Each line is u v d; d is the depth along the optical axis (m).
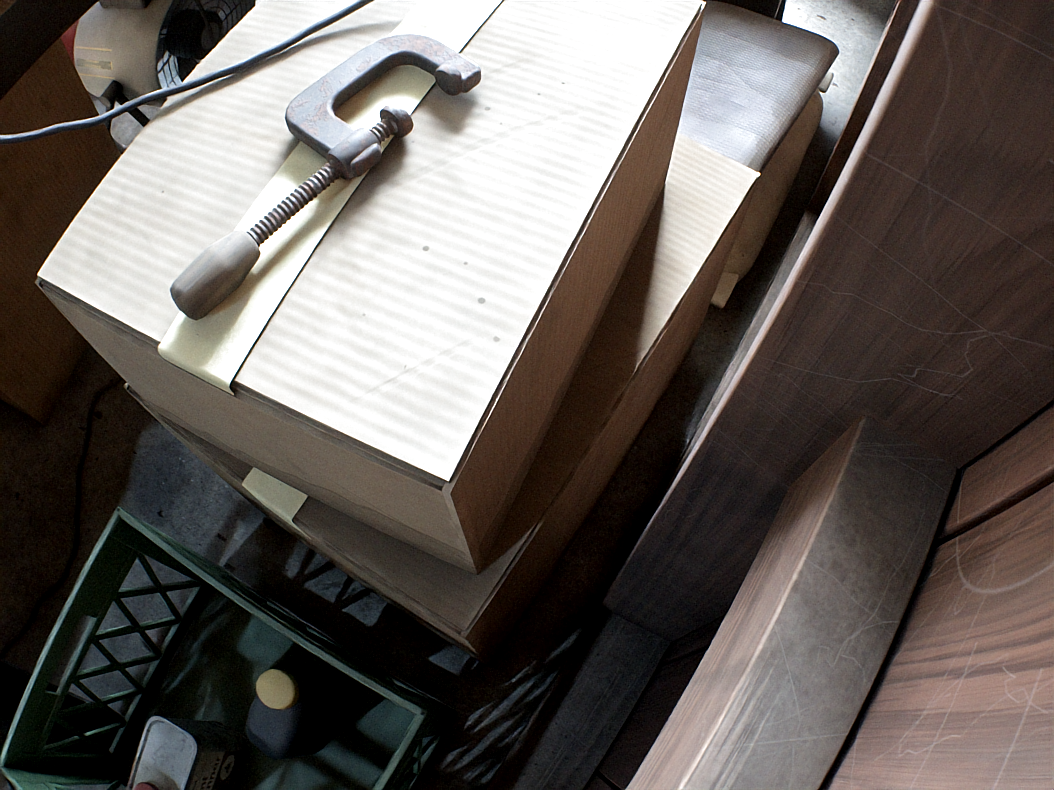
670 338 0.677
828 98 1.213
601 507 0.930
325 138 0.390
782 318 0.245
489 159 0.408
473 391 0.356
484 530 0.476
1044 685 0.131
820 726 0.221
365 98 0.424
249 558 0.889
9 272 0.776
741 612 0.291
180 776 0.626
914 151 0.160
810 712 0.223
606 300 0.594
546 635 0.868
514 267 0.382
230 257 0.353
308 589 0.878
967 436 0.238
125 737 0.760
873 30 1.304
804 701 0.224
